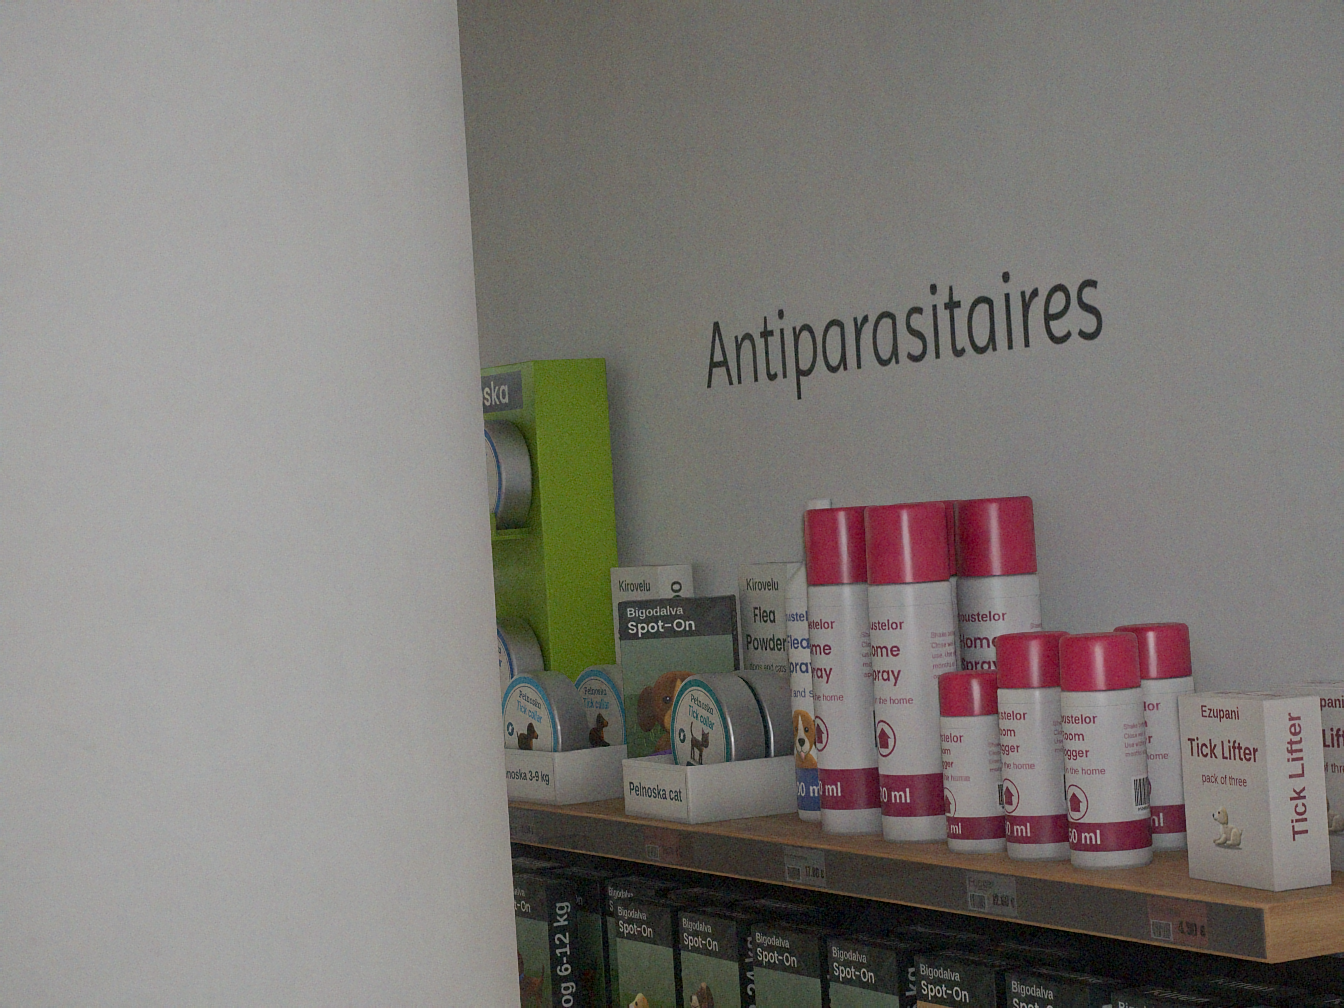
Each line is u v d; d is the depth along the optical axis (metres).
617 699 2.867
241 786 1.420
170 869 1.407
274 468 1.433
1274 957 1.897
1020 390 2.488
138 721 1.405
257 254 1.432
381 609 1.471
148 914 1.405
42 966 1.401
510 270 3.316
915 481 2.633
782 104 2.793
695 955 2.666
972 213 2.534
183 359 1.414
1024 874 2.126
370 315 1.475
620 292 3.093
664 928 2.715
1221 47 2.241
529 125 3.255
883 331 2.664
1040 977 2.209
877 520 2.339
